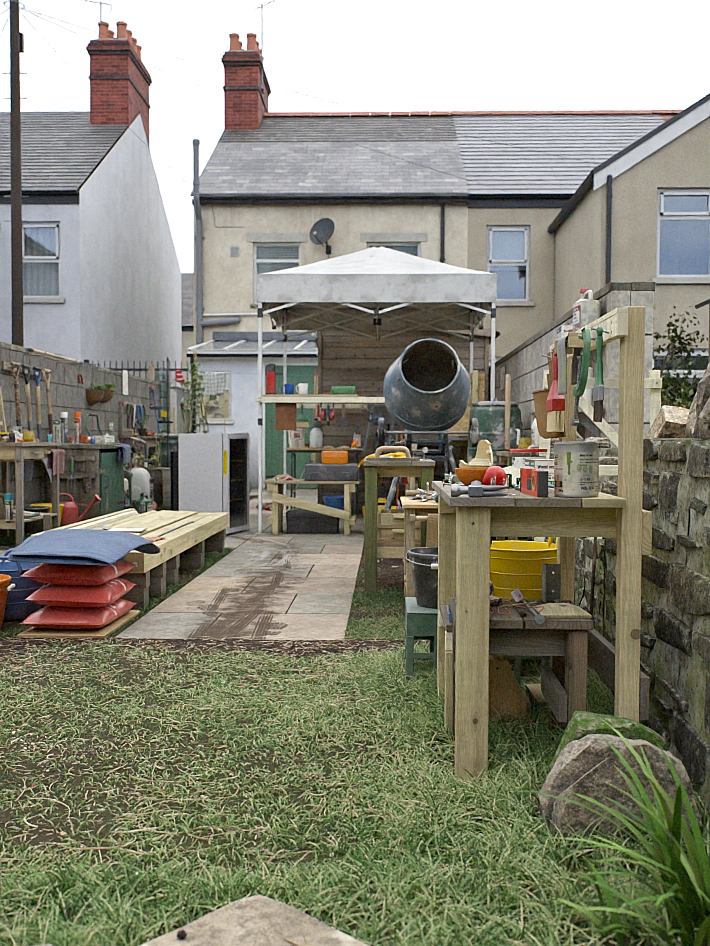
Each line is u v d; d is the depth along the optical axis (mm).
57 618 3843
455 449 10050
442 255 16968
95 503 8755
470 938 1492
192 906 1596
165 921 1472
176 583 5068
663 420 2783
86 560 3713
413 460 4895
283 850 1837
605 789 1843
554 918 1527
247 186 17161
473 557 2162
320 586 5142
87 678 3147
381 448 4931
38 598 3824
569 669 2240
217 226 17153
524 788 2033
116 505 9245
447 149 18930
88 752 2408
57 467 7493
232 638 3780
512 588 3104
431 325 9814
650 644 2522
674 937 1390
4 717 2698
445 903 1589
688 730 2185
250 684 3083
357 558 6360
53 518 7619
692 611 2184
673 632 2313
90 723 2649
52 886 1613
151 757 2362
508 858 1728
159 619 4183
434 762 2338
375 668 3200
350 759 2346
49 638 3774
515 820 1869
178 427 14436
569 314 5738
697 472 2191
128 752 2401
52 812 2020
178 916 1546
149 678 3149
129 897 1615
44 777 2221
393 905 1530
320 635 3857
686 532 2314
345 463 7941
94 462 8740
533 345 7168
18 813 2019
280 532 8103
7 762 2328
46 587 3871
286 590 5001
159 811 2008
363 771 2268
